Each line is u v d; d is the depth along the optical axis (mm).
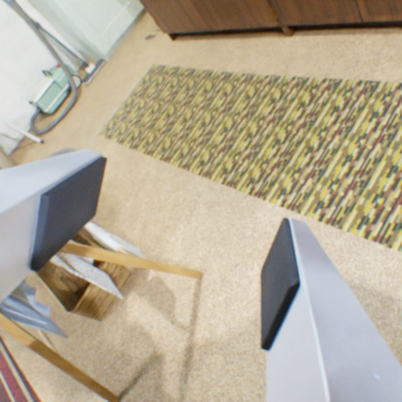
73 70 3063
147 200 1812
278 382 70
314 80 1624
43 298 1839
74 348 1547
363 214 1179
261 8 1806
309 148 1437
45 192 79
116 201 1947
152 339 1362
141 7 3094
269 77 1804
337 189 1276
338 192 1268
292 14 1725
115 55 3039
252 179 1509
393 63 1443
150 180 1886
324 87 1568
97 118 2596
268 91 1751
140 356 1351
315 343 59
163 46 2641
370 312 1022
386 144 1267
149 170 1937
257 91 1796
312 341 61
